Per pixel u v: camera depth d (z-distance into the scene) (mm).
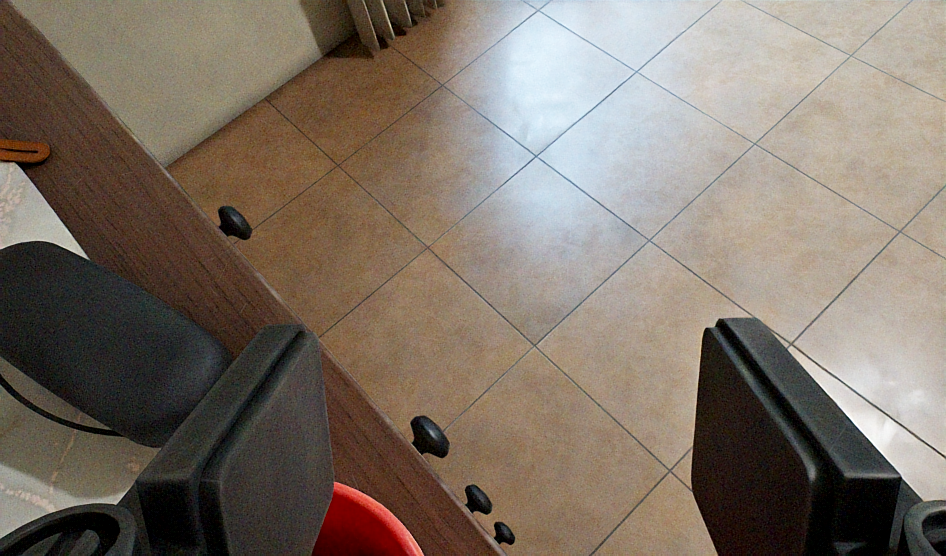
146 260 391
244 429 76
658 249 1254
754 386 82
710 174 1316
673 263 1236
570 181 1352
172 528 68
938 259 1175
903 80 1360
